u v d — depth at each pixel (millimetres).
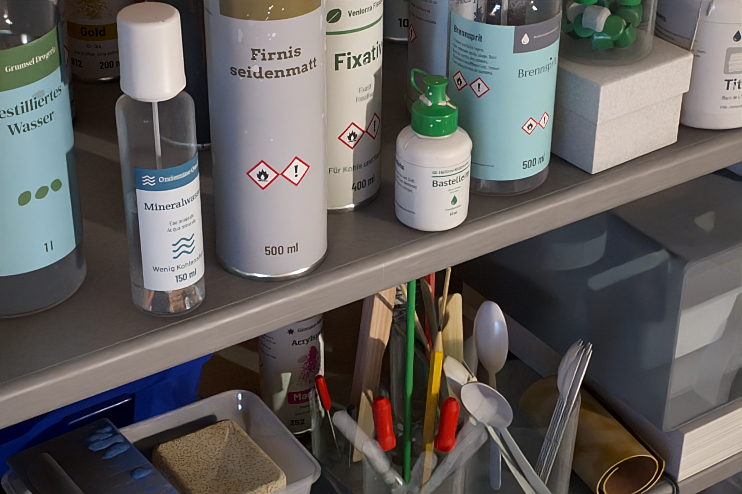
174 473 978
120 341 805
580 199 954
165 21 740
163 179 776
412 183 889
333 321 1363
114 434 994
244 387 1276
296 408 1204
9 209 785
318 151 832
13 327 815
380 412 1045
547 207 940
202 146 991
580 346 1070
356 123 896
